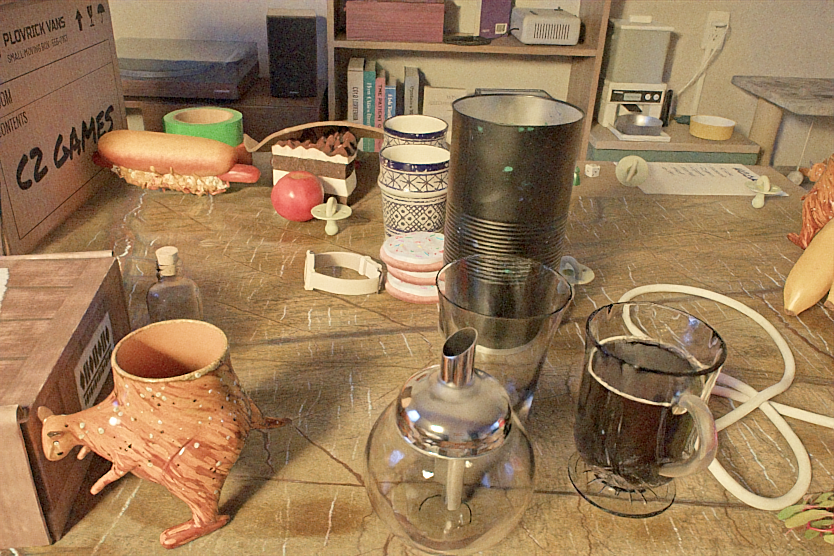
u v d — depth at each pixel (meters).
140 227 0.781
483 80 2.268
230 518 0.406
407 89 2.077
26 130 0.702
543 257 0.533
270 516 0.412
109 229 0.773
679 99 2.348
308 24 1.918
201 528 0.392
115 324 0.508
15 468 0.358
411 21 1.955
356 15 1.943
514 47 1.968
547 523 0.416
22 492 0.365
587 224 0.840
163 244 0.744
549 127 0.479
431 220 0.718
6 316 0.435
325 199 0.851
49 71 0.748
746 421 0.511
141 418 0.361
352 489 0.434
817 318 0.654
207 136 0.919
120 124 0.951
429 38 1.978
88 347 0.448
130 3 2.156
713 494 0.443
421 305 0.647
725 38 2.259
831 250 0.618
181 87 1.877
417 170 0.683
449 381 0.357
